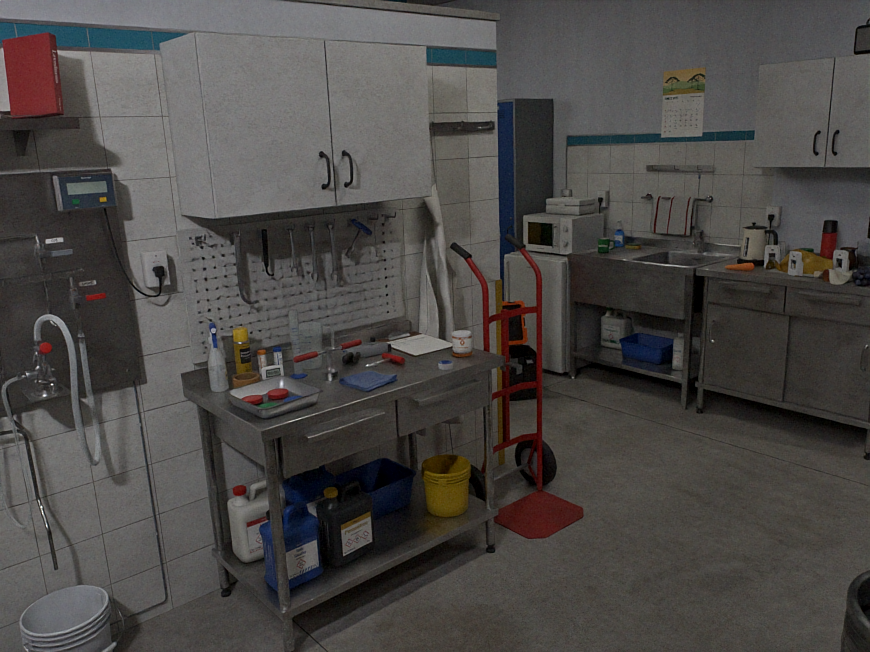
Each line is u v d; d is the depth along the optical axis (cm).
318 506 265.9
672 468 377.6
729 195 464.2
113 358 245.2
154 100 242.8
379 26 294.6
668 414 449.2
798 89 392.5
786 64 394.7
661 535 315.7
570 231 508.9
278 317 283.6
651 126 496.4
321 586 254.9
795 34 416.2
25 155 218.7
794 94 394.5
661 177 498.1
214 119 226.6
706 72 460.0
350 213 297.1
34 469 233.5
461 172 336.3
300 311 289.6
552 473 354.4
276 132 240.8
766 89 405.1
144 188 245.5
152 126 243.8
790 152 402.0
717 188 469.3
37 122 204.2
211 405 247.4
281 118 241.2
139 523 264.1
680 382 453.0
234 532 270.8
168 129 247.4
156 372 258.8
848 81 373.6
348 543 265.9
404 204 318.0
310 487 281.7
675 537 313.7
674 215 486.7
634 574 288.7
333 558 265.3
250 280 273.2
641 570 291.2
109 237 237.8
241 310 272.9
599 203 533.4
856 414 380.2
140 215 246.2
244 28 258.6
